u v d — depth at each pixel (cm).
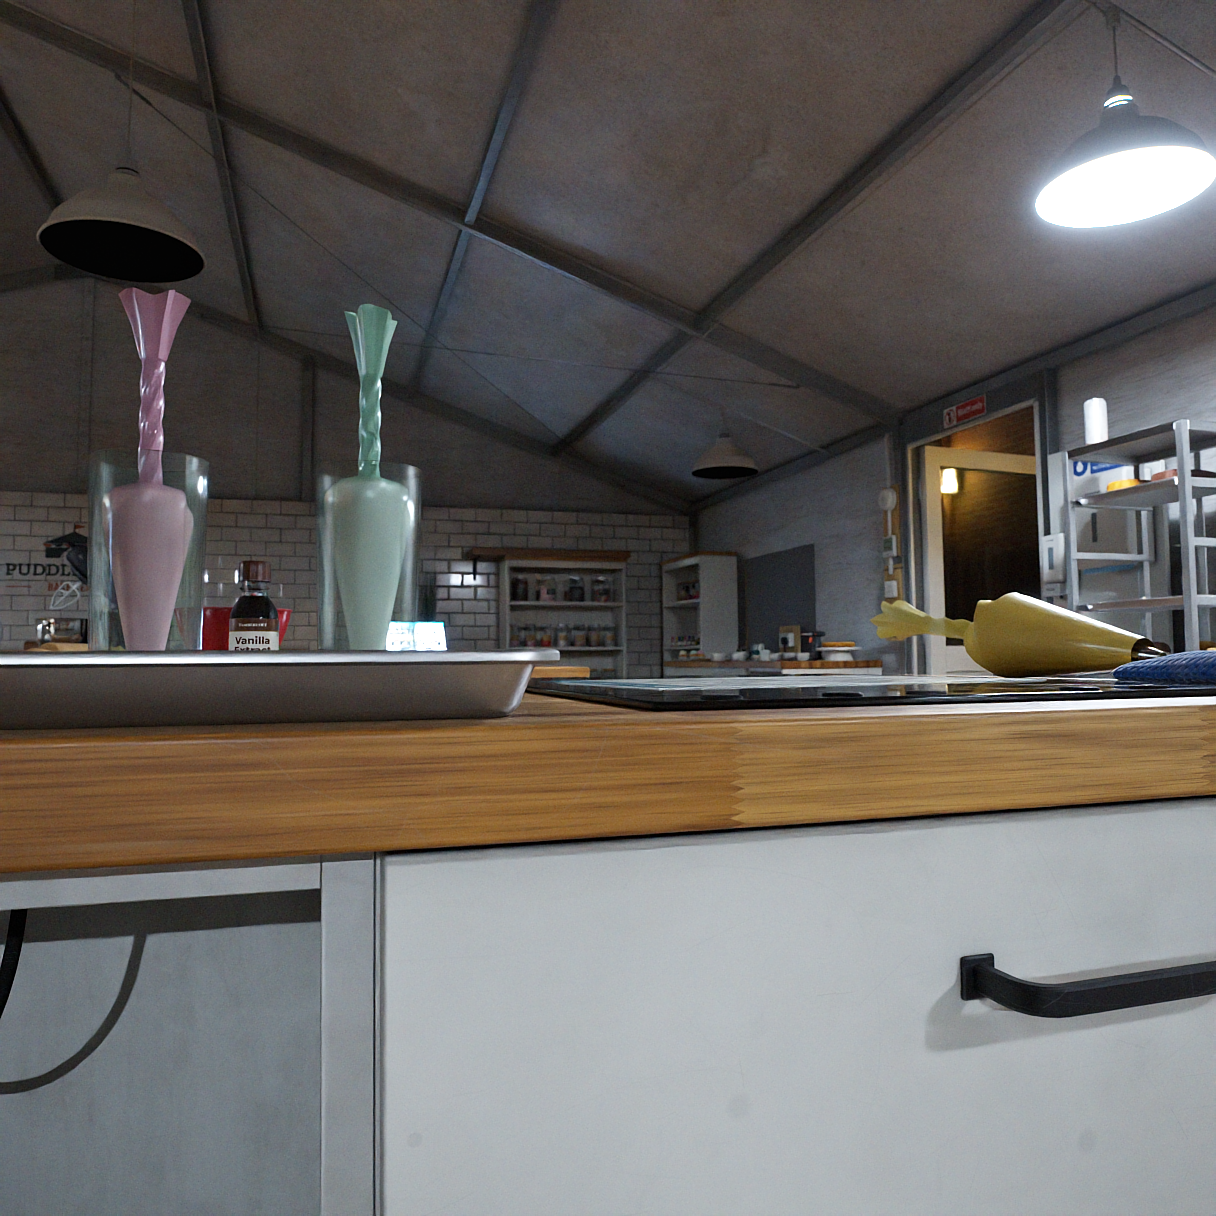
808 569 594.0
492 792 30.0
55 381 648.7
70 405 650.5
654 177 361.3
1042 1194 36.8
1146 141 204.5
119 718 30.4
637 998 32.5
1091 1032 37.9
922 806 34.6
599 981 32.2
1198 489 272.2
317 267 545.7
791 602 615.8
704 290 435.0
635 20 287.6
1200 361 326.0
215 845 27.6
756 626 664.6
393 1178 29.8
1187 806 40.1
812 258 382.7
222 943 82.5
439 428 725.1
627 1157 32.0
